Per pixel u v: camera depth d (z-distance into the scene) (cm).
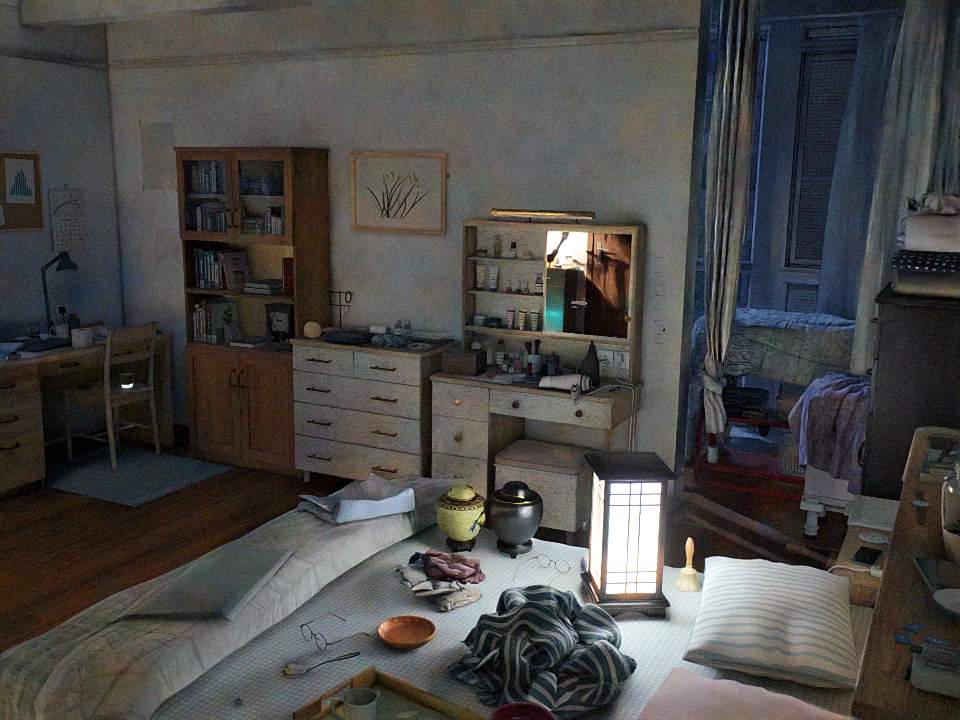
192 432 579.6
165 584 258.5
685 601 277.9
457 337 520.5
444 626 260.0
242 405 556.9
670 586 288.0
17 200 560.0
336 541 284.0
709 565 283.0
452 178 505.8
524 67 476.5
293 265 524.9
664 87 445.6
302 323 534.5
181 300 612.4
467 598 275.4
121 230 627.2
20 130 557.9
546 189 481.7
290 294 541.5
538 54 472.0
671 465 474.7
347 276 548.3
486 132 492.2
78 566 424.1
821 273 551.7
